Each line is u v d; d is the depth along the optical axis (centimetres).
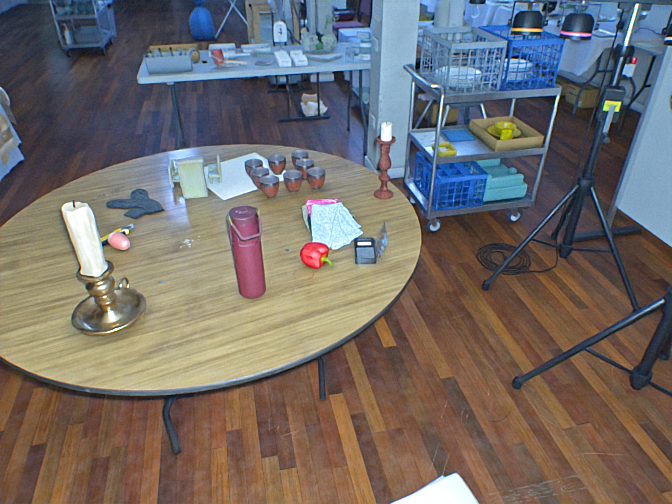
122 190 203.6
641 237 308.8
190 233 175.3
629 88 507.6
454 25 399.6
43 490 175.6
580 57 456.2
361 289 147.8
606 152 416.1
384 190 194.0
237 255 137.1
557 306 255.8
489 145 298.3
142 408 204.7
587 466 182.3
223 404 206.3
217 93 552.7
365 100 506.9
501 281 273.2
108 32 759.6
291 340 130.7
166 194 200.0
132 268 158.5
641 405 204.5
